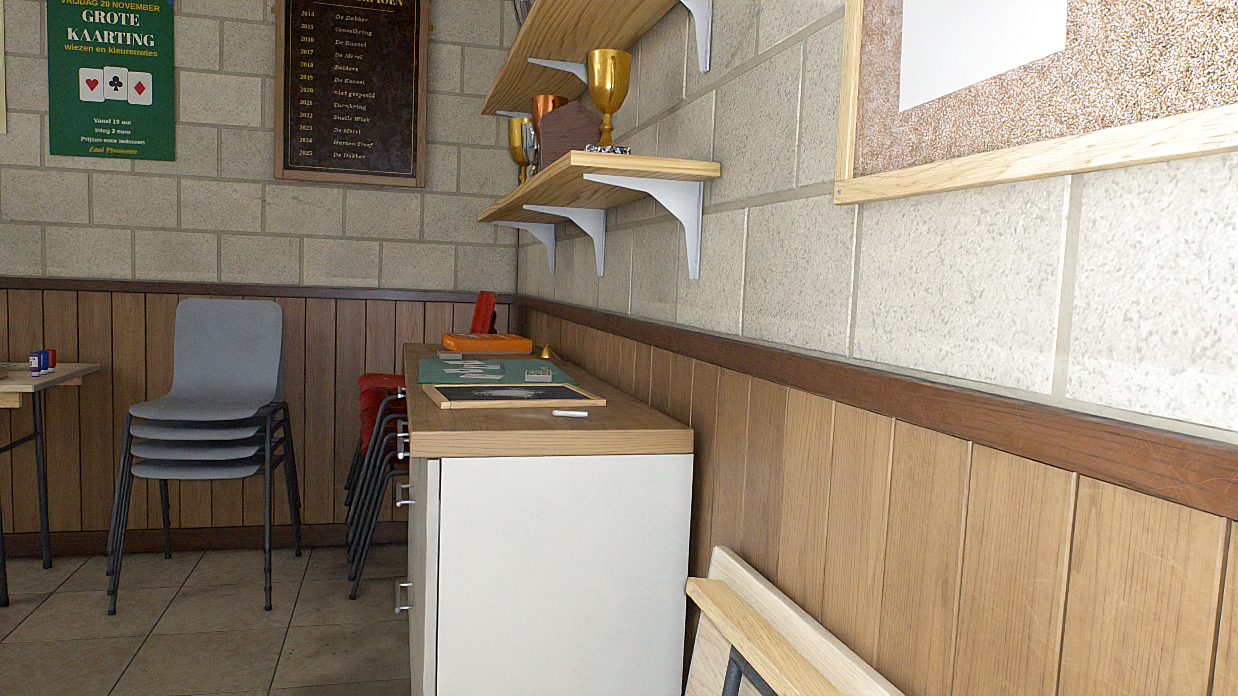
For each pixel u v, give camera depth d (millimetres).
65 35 2949
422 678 1276
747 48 1198
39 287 2991
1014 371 668
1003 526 664
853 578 880
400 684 2252
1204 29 496
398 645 2488
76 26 2956
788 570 1025
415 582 1746
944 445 738
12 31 2909
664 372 1514
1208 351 505
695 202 1367
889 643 814
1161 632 523
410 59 3259
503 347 2385
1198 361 512
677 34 1501
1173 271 530
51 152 2971
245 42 3109
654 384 1571
